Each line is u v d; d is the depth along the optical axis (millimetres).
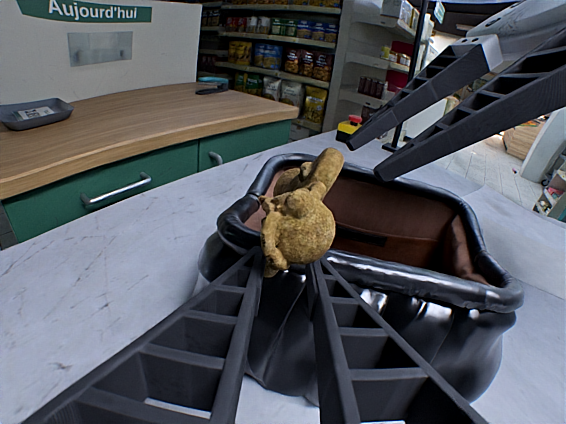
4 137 503
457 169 3650
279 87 2534
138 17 834
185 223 432
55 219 472
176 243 391
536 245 495
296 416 214
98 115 667
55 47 683
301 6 2015
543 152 3796
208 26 2814
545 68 103
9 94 647
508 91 111
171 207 463
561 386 246
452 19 6224
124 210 439
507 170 4306
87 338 243
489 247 469
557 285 388
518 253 460
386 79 2779
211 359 52
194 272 351
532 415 219
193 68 1129
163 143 588
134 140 533
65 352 224
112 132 559
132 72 931
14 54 622
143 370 52
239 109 798
